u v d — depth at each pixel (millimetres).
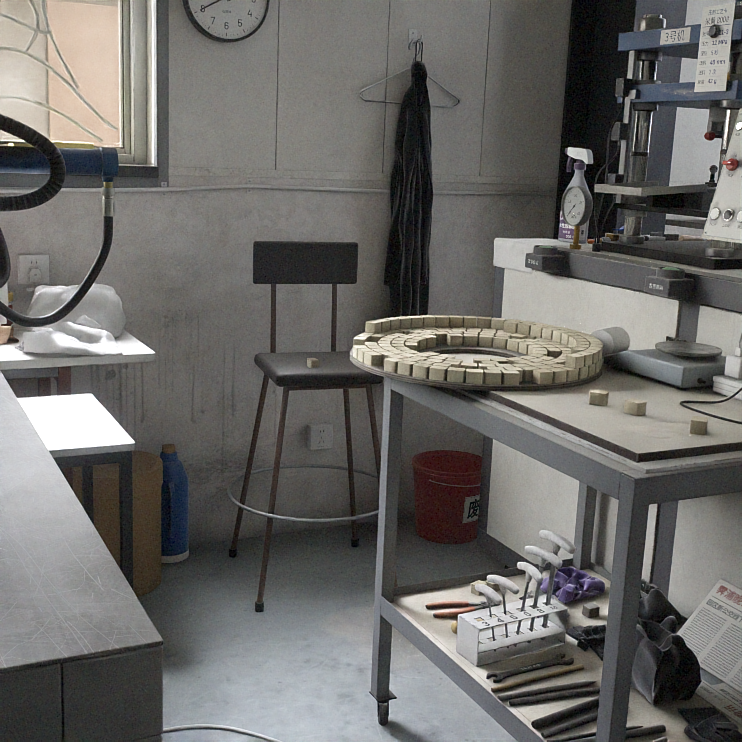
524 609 2221
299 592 3195
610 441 1695
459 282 3780
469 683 2068
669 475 1612
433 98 3580
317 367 3083
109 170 2019
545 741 1843
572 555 2777
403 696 2614
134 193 3202
